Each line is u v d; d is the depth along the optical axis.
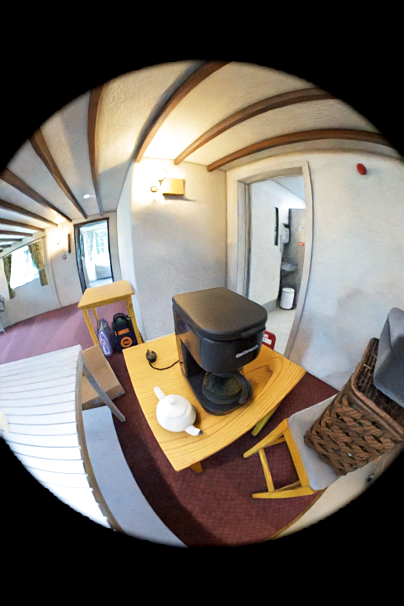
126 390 1.183
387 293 0.564
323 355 1.164
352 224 0.693
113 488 0.240
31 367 0.358
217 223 1.786
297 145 0.653
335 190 0.688
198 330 0.297
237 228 1.721
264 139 0.711
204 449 0.287
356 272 0.786
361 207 0.563
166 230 1.477
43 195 0.756
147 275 1.535
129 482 0.319
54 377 0.376
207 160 1.244
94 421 0.635
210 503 0.328
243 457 0.660
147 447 0.709
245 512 0.229
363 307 0.778
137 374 0.540
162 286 1.675
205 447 0.293
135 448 0.678
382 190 0.316
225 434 0.331
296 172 0.946
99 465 0.351
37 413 0.189
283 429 0.365
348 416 0.156
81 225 2.660
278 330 2.124
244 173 1.331
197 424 0.365
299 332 1.381
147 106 0.287
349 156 0.388
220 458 0.669
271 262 2.252
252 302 0.390
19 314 1.950
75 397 0.341
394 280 0.490
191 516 0.217
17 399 0.166
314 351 1.252
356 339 0.856
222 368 0.309
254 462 0.609
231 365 0.311
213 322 0.303
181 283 1.799
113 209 2.851
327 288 1.049
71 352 0.545
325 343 1.137
